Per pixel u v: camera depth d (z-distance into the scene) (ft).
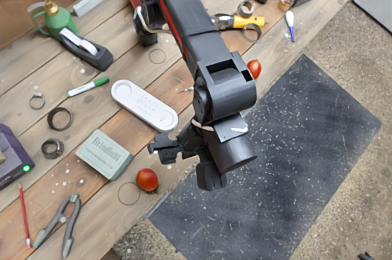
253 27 2.573
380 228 5.304
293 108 5.846
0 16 2.091
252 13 2.558
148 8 1.294
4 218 1.963
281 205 5.187
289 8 2.890
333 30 6.658
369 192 5.501
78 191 2.082
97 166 1.913
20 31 2.344
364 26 6.831
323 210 5.277
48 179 2.080
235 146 1.033
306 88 6.039
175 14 1.040
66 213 2.025
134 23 2.205
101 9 2.591
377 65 6.505
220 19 2.522
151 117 2.214
